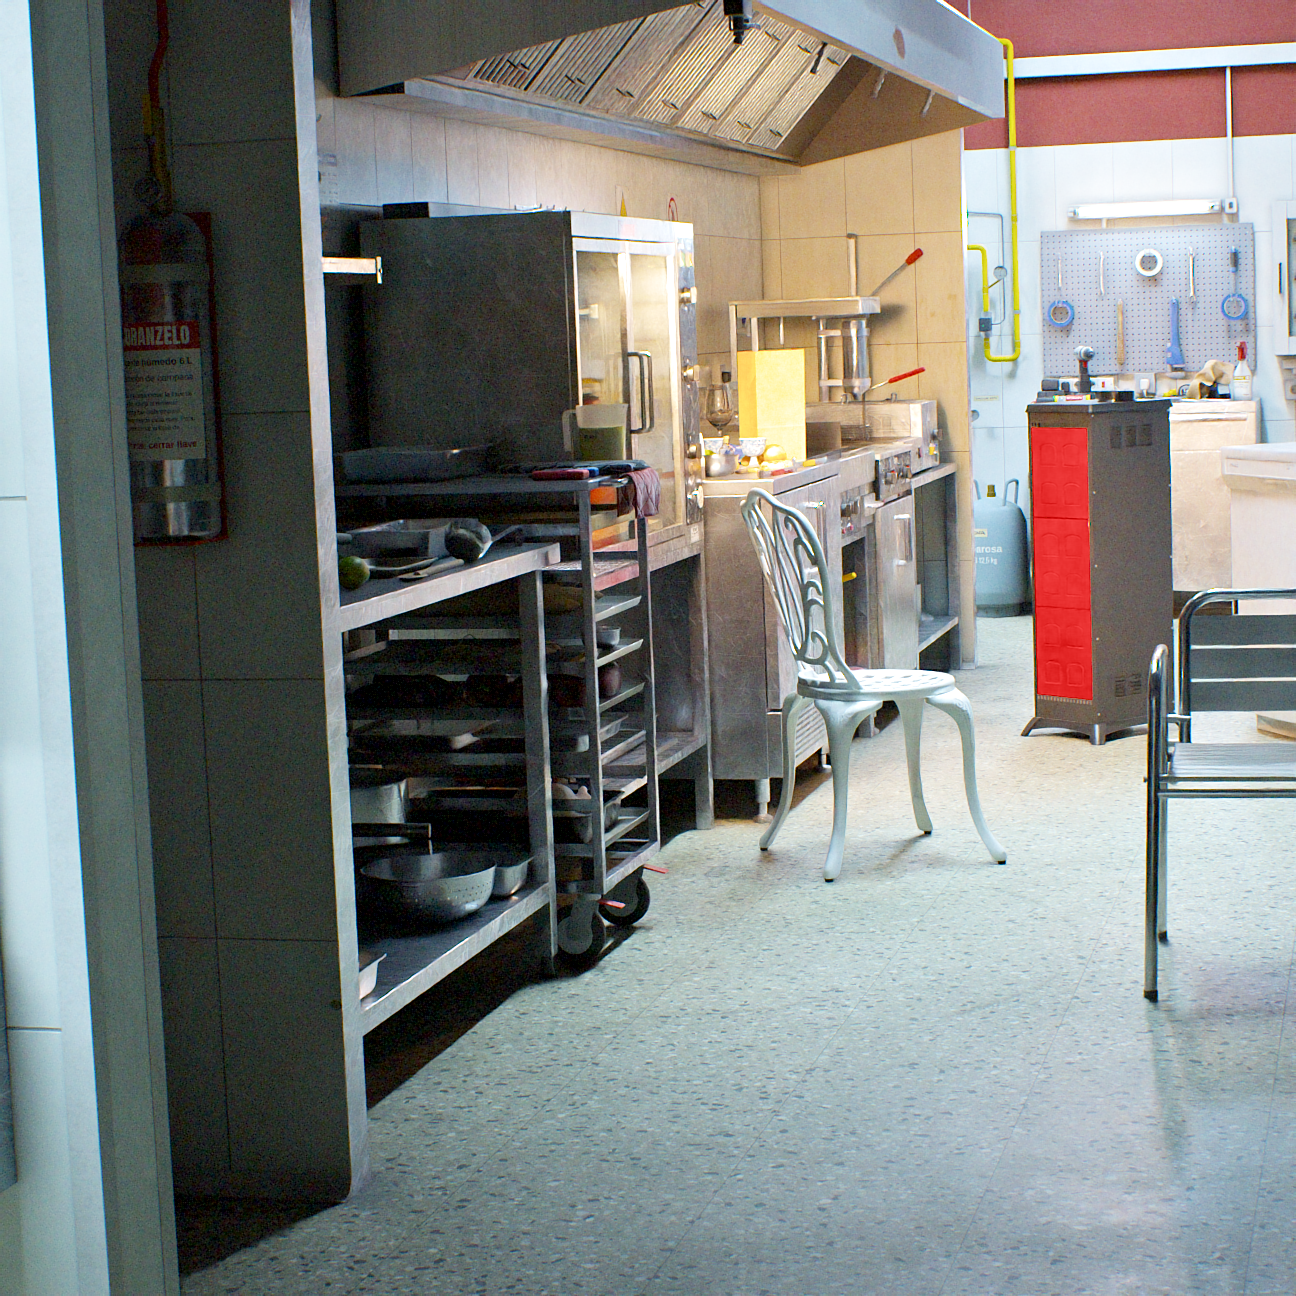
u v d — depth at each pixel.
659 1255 3.927
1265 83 11.669
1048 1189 4.152
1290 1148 4.301
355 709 5.781
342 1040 4.222
